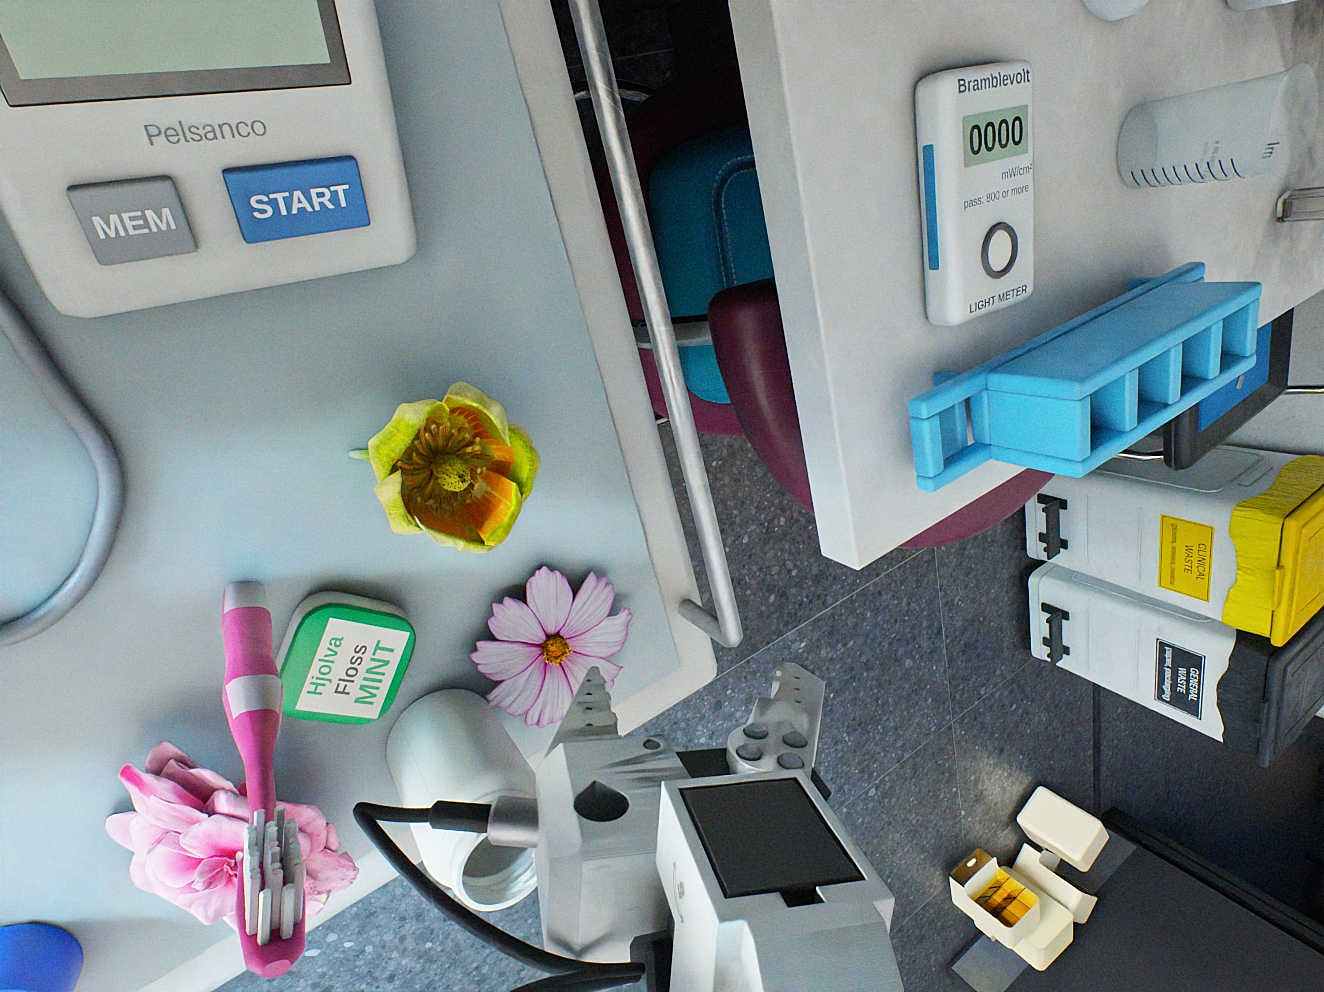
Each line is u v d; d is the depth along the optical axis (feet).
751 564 5.161
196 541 0.834
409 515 0.799
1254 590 5.144
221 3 0.601
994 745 7.414
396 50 0.825
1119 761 9.025
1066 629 6.711
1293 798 13.143
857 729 6.204
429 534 0.814
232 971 0.976
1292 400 5.547
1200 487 5.398
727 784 0.474
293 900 0.402
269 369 0.832
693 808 0.447
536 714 1.080
